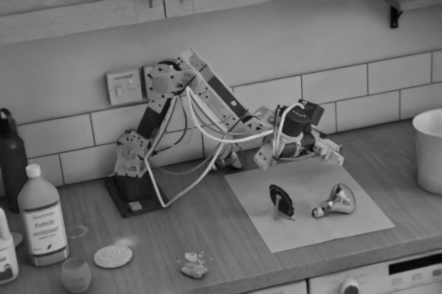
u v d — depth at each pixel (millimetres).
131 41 2431
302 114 2169
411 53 2660
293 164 2535
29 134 2452
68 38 2384
